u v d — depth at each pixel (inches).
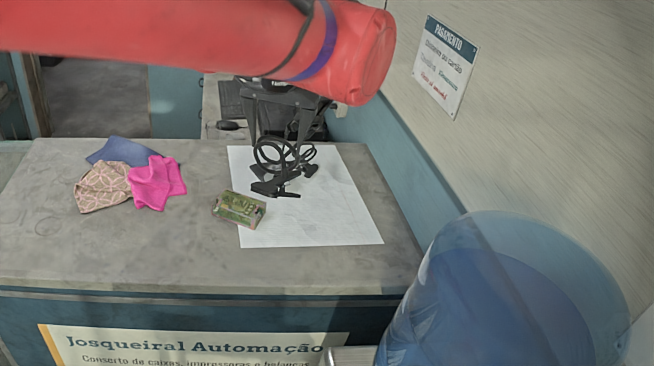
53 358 49.19
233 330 43.73
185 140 56.78
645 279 15.75
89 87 158.78
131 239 41.58
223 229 42.82
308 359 47.42
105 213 44.70
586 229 20.04
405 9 43.66
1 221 43.47
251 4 9.73
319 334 43.97
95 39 7.48
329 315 41.75
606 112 18.59
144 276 37.78
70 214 44.52
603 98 18.76
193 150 54.77
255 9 9.90
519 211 26.13
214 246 40.88
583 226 20.28
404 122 44.77
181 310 41.65
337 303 40.12
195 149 54.97
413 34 42.07
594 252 19.33
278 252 40.23
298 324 42.82
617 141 17.90
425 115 40.00
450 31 34.57
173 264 38.97
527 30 24.79
